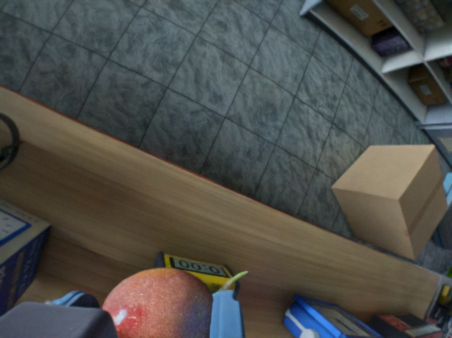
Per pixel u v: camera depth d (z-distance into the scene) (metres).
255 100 1.292
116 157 0.253
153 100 1.097
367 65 1.556
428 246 2.223
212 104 1.206
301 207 1.469
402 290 0.504
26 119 0.210
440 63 1.254
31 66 0.855
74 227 0.241
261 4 1.250
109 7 0.957
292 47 1.350
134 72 1.047
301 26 1.363
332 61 1.473
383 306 0.477
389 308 0.491
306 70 1.400
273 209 0.335
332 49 1.467
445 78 1.310
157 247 0.279
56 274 0.234
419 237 1.198
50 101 0.913
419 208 1.162
